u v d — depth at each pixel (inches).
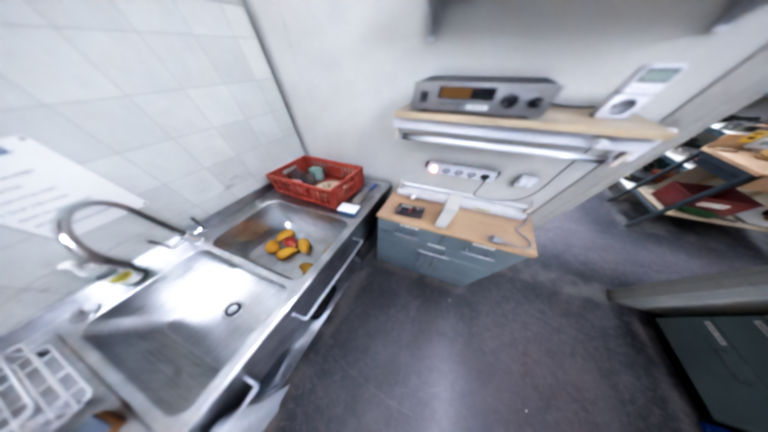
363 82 28.09
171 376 20.01
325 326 47.44
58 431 15.15
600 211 79.59
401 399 37.26
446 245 35.80
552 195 31.82
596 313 48.88
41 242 18.48
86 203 17.41
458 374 40.02
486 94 17.21
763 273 31.56
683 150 74.25
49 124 16.44
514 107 17.26
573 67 19.22
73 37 15.85
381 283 56.09
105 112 18.71
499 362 41.47
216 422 18.53
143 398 16.41
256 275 34.69
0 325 18.33
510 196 35.16
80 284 21.92
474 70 22.27
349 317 48.98
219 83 25.82
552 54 19.02
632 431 33.73
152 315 26.76
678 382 38.58
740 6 13.58
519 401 36.81
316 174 41.60
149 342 23.90
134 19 18.05
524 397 37.23
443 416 35.44
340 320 48.46
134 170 22.06
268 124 34.67
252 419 18.87
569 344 43.82
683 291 38.95
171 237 28.19
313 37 25.66
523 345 43.80
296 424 34.93
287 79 32.34
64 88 16.39
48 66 15.43
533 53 19.44
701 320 38.14
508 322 47.55
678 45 16.02
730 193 62.69
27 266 18.33
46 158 16.92
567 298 51.93
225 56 25.22
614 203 83.58
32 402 13.48
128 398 16.41
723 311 39.09
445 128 21.37
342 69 27.67
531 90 15.87
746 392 30.76
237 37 25.53
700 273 57.12
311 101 34.19
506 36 19.17
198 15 21.58
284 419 35.43
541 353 42.59
